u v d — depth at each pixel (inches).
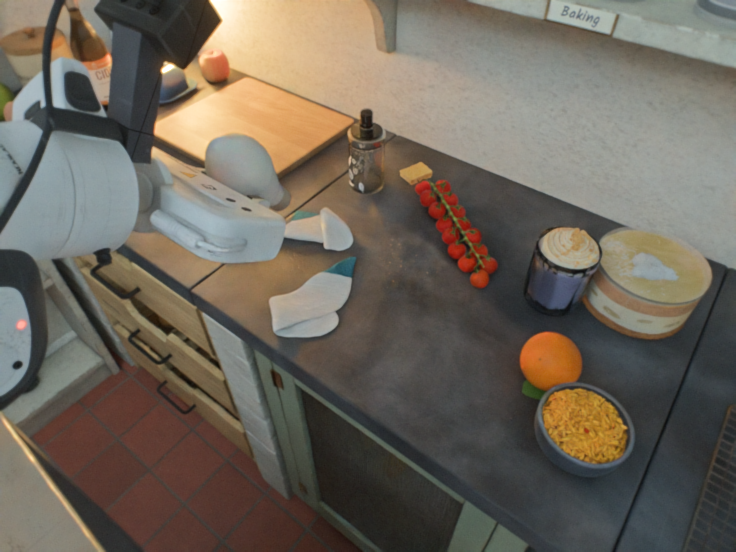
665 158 31.93
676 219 33.74
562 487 23.72
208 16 13.56
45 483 23.02
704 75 28.13
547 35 31.99
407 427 25.78
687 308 27.86
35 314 11.73
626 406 26.52
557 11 20.76
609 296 28.98
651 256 29.50
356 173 37.40
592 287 30.19
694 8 19.39
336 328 30.04
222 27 50.37
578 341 29.32
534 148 37.11
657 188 33.32
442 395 27.00
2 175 10.98
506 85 35.60
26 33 44.91
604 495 23.47
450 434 25.52
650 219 34.84
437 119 40.90
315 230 35.49
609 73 31.06
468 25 34.77
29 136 11.99
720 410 26.34
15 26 47.69
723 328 29.90
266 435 46.16
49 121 12.06
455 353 28.80
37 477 23.20
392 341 29.39
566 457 22.63
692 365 28.21
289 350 29.00
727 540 22.15
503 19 33.09
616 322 29.49
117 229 13.74
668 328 28.91
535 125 36.01
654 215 34.50
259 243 15.57
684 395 26.94
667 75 29.23
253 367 38.43
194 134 43.08
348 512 47.35
